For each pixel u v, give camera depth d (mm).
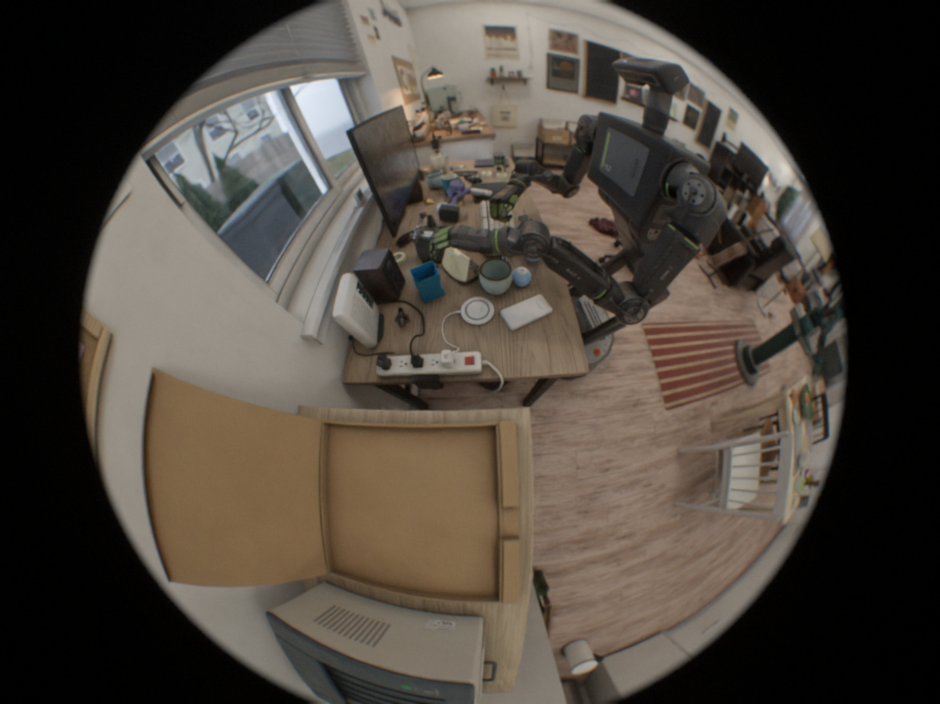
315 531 270
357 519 310
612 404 1149
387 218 482
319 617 131
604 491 959
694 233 227
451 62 1075
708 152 1081
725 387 985
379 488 333
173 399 125
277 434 280
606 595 633
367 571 263
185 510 82
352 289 508
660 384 1131
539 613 436
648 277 357
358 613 176
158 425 91
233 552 117
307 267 567
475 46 832
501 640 175
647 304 403
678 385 1097
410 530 298
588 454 1064
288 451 289
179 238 118
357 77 452
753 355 858
